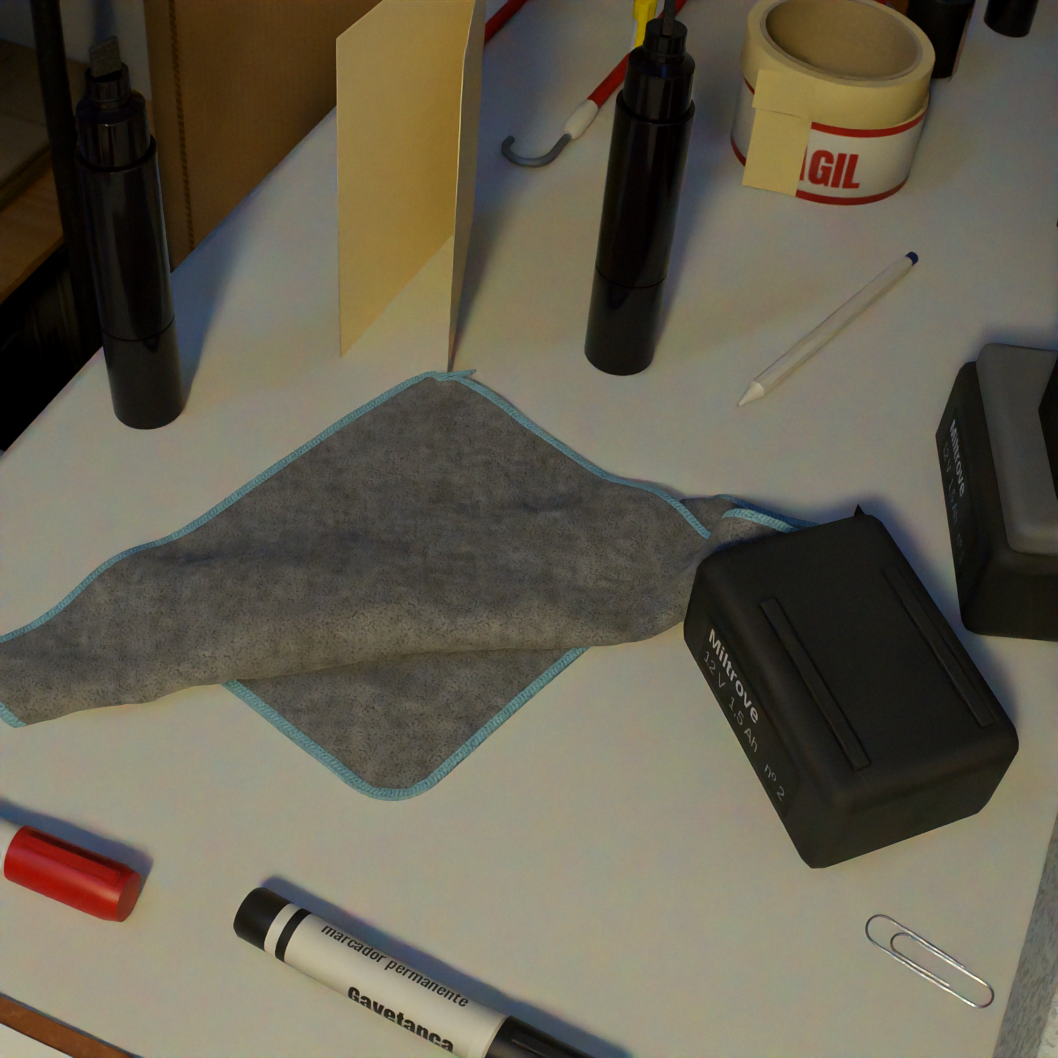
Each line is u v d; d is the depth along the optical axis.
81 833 0.503
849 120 0.709
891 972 0.487
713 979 0.483
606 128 0.781
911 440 0.647
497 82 0.803
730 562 0.532
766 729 0.509
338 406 0.639
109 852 0.499
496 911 0.495
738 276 0.709
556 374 0.659
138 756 0.524
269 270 0.692
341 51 0.544
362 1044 0.462
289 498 0.600
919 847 0.519
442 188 0.682
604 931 0.493
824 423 0.650
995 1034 0.474
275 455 0.619
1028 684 0.567
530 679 0.552
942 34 0.809
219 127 1.106
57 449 0.614
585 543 0.581
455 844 0.510
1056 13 0.909
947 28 0.806
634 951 0.488
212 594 0.547
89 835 0.502
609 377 0.659
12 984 0.465
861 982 0.485
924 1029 0.474
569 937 0.490
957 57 0.821
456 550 0.576
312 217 0.719
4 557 0.576
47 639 0.547
